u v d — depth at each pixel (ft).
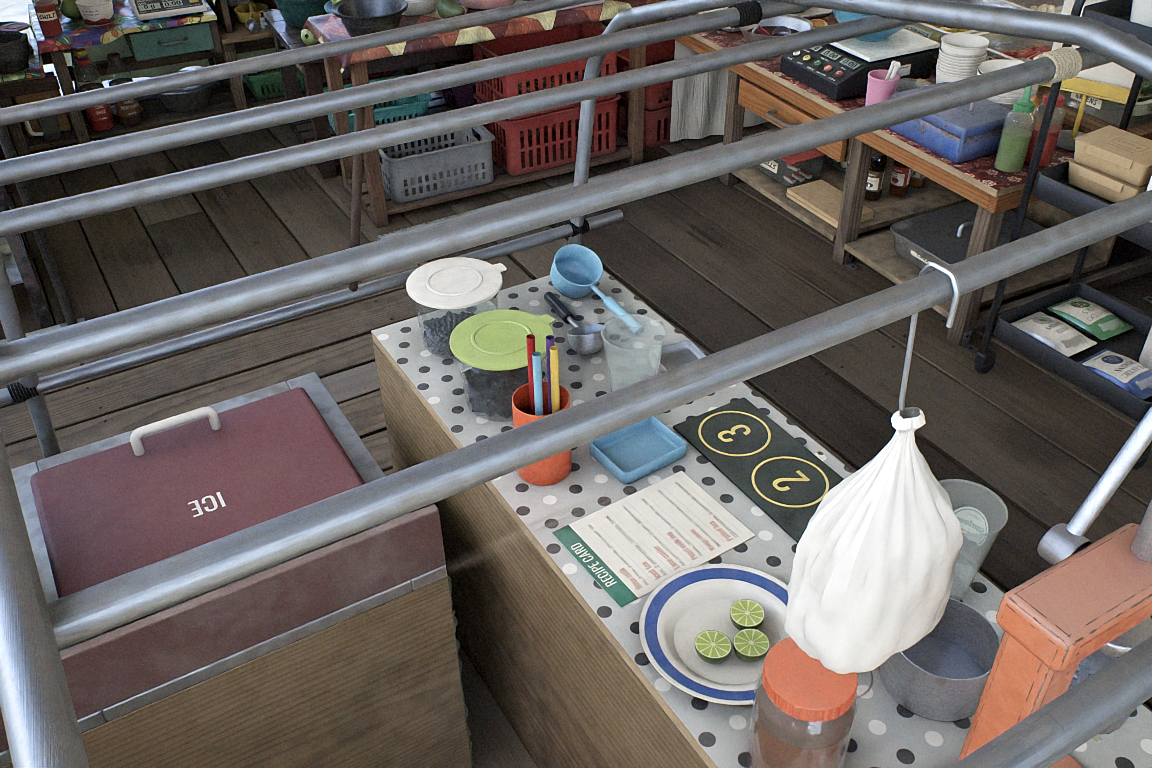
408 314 9.030
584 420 1.820
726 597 3.953
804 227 10.203
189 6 11.694
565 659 4.425
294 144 12.060
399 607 4.348
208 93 12.558
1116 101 7.747
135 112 12.096
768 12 4.262
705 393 1.941
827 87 8.893
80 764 1.277
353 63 9.215
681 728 3.552
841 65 8.927
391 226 10.361
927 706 3.485
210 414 4.888
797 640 2.791
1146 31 6.113
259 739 4.324
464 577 5.477
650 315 5.605
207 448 4.842
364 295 5.618
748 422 4.824
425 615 4.460
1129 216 2.415
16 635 1.380
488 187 10.705
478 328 4.873
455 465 1.723
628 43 3.989
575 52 3.889
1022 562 6.546
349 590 4.143
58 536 4.386
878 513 2.481
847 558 2.501
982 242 7.912
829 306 9.017
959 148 7.763
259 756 4.379
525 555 4.447
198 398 8.096
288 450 4.820
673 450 4.579
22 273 8.402
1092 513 2.535
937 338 8.588
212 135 3.351
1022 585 2.422
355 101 3.539
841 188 10.315
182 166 11.617
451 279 5.254
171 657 3.844
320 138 11.029
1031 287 8.768
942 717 3.498
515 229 2.332
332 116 11.577
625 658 3.803
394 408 5.628
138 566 4.237
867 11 3.768
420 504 1.705
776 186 10.377
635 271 9.559
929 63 9.110
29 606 1.423
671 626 3.834
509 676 5.322
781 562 4.119
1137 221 2.435
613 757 4.285
